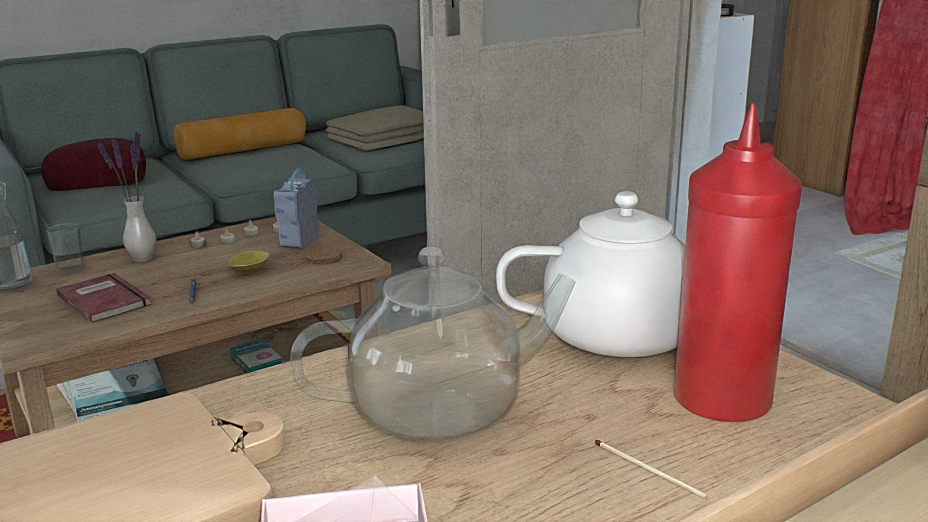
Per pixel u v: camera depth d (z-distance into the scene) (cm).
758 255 65.4
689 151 297.2
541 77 255.3
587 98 266.8
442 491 62.9
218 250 239.9
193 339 209.1
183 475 62.0
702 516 52.9
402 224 328.3
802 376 77.2
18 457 64.2
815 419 70.8
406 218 328.5
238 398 75.0
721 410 70.3
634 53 271.4
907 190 377.3
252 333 257.2
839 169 409.0
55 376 193.5
